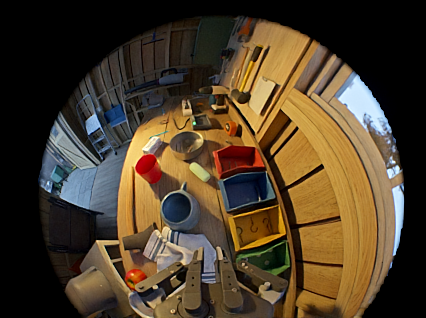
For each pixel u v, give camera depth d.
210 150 0.419
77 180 0.774
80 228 0.393
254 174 0.342
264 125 0.321
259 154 0.373
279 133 0.334
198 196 0.348
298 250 0.319
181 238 0.268
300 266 0.294
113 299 0.126
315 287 0.187
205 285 0.065
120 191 0.291
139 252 0.248
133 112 0.841
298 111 0.167
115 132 0.945
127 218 0.254
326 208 0.206
